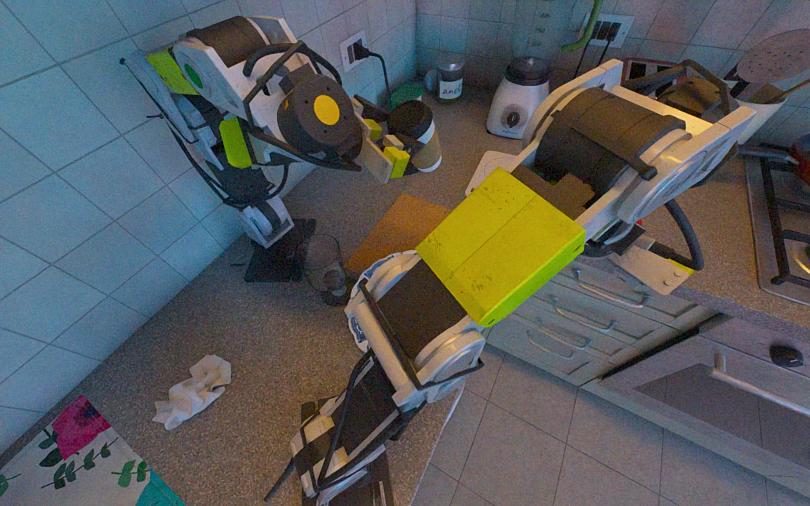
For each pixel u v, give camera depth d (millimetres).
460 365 189
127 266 540
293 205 786
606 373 1078
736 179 752
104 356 563
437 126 965
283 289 636
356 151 358
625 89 192
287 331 580
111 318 549
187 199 588
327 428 331
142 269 564
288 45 238
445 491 1137
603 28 815
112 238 504
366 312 209
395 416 271
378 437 286
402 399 179
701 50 760
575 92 170
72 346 512
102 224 485
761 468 991
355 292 599
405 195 782
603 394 1156
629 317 782
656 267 275
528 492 1121
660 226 678
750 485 1098
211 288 648
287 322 591
